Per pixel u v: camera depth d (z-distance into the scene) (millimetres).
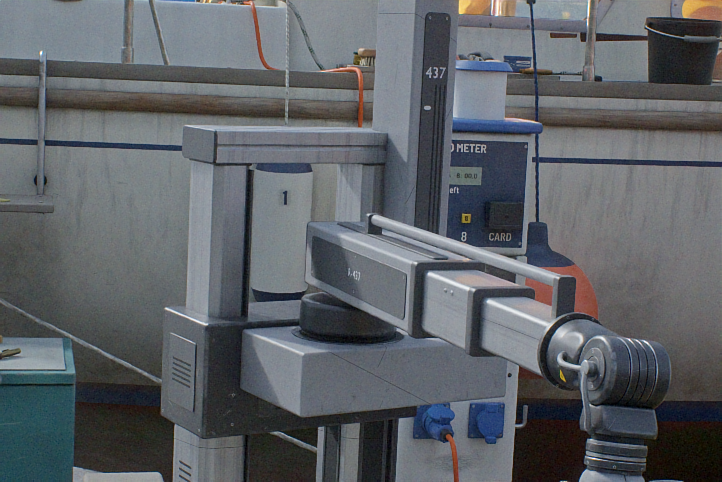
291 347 2099
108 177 3861
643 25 4451
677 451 4563
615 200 4027
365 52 3988
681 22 4053
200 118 3845
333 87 3871
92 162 3848
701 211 4072
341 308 2140
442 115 2321
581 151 3982
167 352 2297
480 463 3512
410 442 3469
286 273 3791
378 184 2357
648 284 4127
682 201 4055
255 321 2226
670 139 4013
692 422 4454
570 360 1533
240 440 2277
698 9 4499
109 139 3838
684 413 4418
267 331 2205
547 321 1601
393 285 1931
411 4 2282
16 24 4033
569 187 3999
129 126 3835
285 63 4193
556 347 1563
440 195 2339
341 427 2407
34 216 3883
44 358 3175
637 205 4040
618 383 1465
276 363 2128
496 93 3431
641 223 4057
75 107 3802
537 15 4393
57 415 3086
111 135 3836
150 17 4101
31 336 4084
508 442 3520
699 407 4408
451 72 2321
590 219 4033
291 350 2091
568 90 3958
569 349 1540
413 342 2177
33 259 3936
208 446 2256
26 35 4042
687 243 4095
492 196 3430
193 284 2283
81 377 4200
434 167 2326
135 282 3981
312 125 3871
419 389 2172
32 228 3896
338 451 2414
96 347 3778
